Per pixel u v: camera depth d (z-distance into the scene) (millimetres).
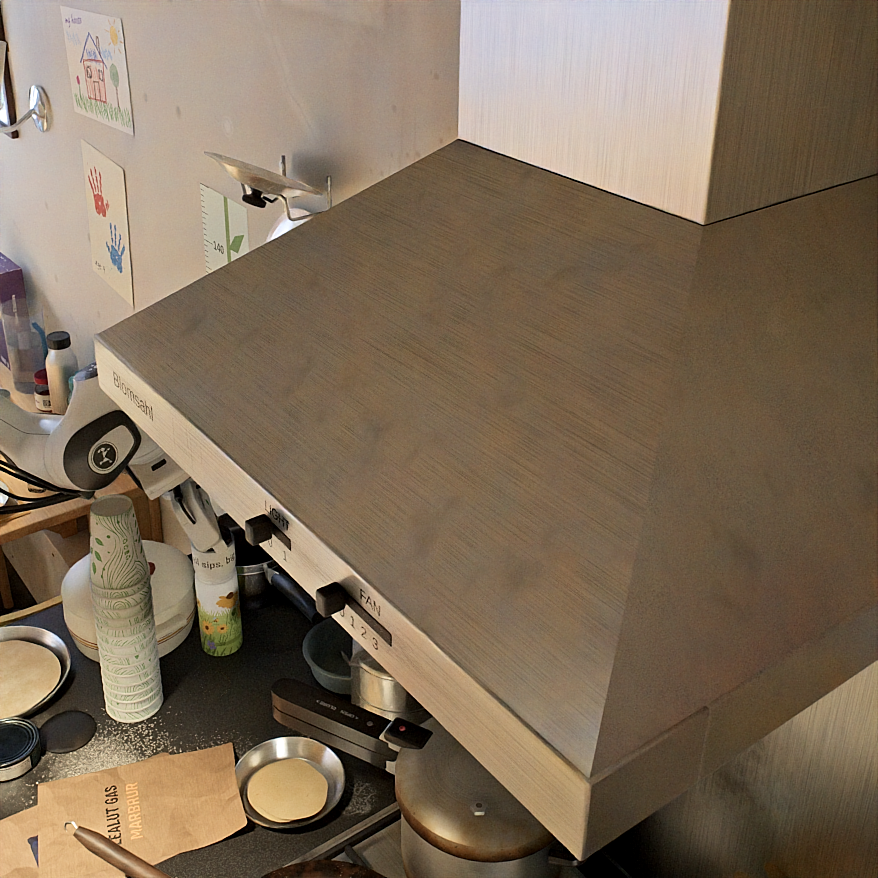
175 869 1351
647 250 726
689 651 578
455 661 599
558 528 622
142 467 1518
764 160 730
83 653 1683
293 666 1668
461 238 821
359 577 665
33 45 2409
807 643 611
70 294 2617
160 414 877
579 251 755
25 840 1387
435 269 812
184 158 1912
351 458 731
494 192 837
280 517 737
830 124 759
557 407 678
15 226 2858
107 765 1497
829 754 1034
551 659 574
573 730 545
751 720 599
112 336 954
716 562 609
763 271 721
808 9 703
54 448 1444
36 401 2674
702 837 1210
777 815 1108
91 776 1477
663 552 598
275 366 827
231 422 810
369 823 1404
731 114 694
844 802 1033
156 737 1542
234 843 1385
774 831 1117
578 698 554
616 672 556
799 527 644
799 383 692
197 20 1748
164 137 1959
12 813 1427
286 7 1522
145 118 2008
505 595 611
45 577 3040
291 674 1653
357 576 666
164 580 1689
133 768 1488
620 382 667
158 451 1520
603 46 749
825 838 1063
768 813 1118
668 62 707
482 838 1164
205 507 1550
